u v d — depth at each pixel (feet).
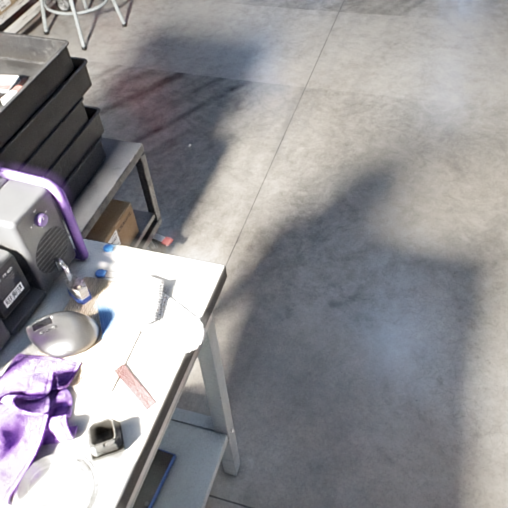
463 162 9.048
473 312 7.187
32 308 3.719
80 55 11.893
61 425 3.145
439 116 9.861
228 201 8.782
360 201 8.612
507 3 12.187
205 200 8.827
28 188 3.584
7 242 3.522
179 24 12.547
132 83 11.118
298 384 6.658
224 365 6.879
